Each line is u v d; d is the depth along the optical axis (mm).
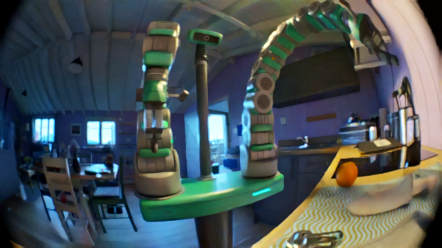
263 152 585
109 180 2397
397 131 220
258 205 1435
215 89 3133
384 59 65
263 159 584
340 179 193
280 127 1900
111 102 2811
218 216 487
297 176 1109
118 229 1079
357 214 85
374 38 68
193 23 1447
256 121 576
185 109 4207
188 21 1394
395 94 172
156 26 297
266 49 529
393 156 141
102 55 1585
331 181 255
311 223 130
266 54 536
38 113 1205
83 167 1107
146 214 330
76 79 1609
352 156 415
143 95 285
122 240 894
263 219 1425
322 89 1134
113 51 1644
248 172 571
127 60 1845
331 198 175
